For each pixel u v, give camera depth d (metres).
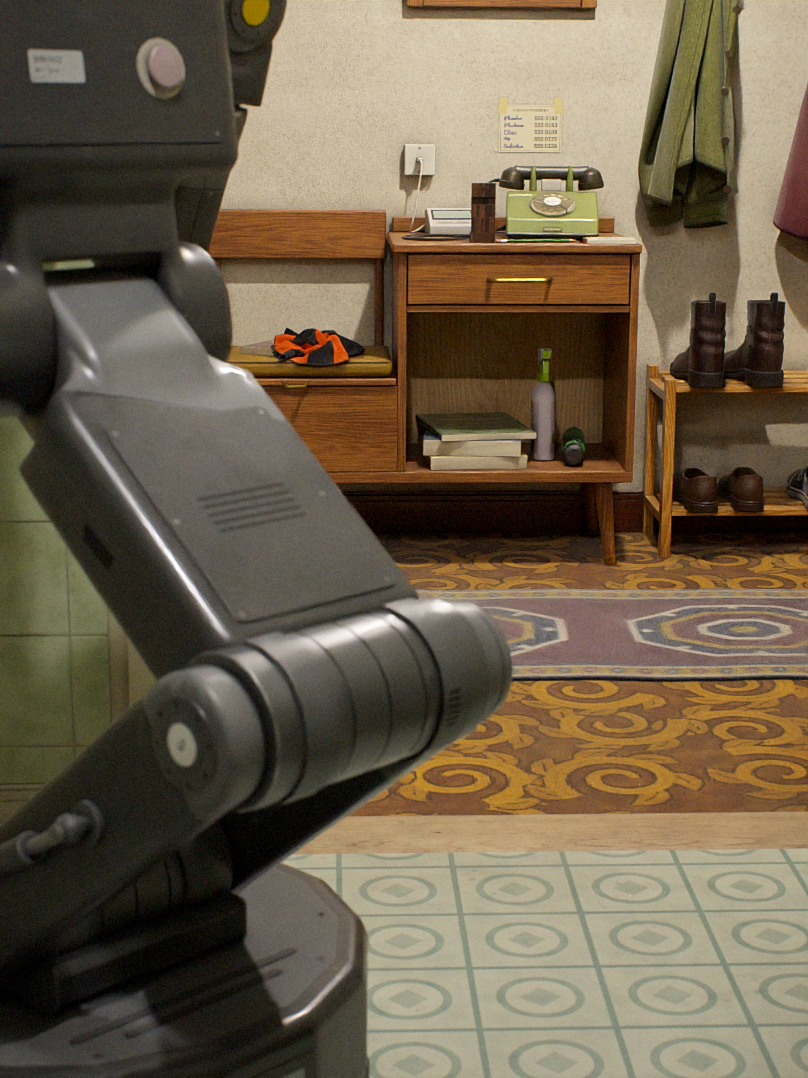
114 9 1.481
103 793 1.373
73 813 1.396
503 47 4.200
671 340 4.364
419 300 3.953
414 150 4.218
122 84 1.488
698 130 4.082
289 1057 1.535
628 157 4.266
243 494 1.434
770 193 4.298
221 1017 1.545
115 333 1.481
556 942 2.268
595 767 2.869
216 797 1.280
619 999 2.125
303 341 4.036
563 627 3.616
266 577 1.381
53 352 1.465
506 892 2.412
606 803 2.721
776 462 4.440
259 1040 1.518
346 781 1.574
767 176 4.289
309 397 3.990
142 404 1.454
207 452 1.449
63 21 1.447
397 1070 1.966
